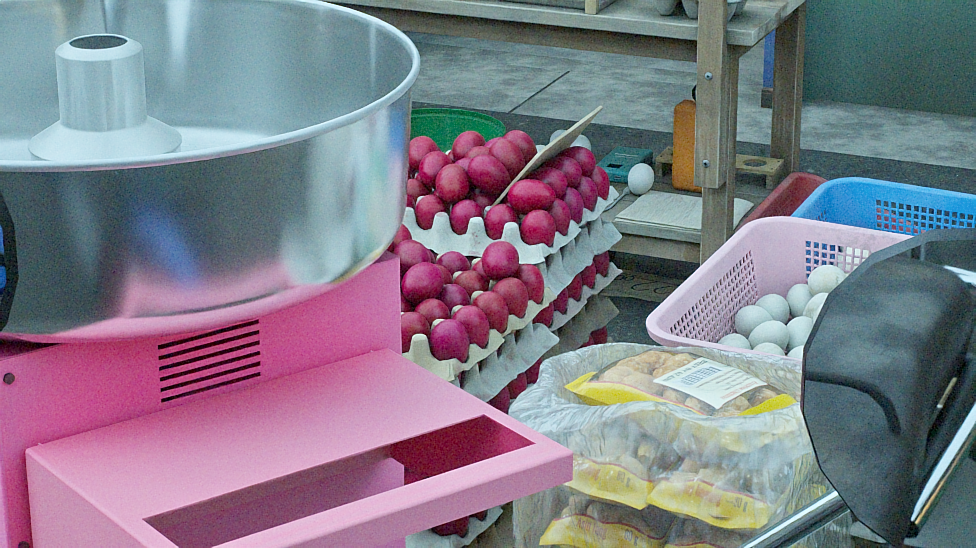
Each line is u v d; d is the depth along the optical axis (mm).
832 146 4748
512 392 2697
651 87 5154
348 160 1737
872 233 2867
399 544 1982
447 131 4216
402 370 1860
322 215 1731
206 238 1672
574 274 2972
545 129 4869
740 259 2857
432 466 1887
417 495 1649
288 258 1719
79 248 1649
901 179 4550
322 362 1876
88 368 1745
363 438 1740
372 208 1787
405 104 1820
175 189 1647
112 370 1758
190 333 1791
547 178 2928
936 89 4946
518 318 2663
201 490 1659
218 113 2115
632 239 3774
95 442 1735
